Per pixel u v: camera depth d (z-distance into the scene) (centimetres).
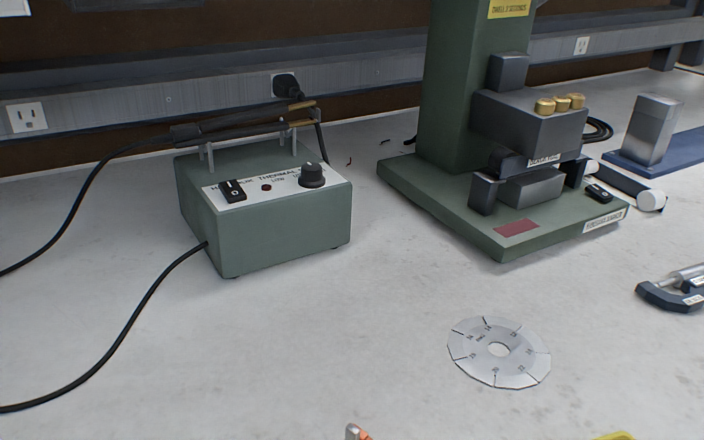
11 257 52.2
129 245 54.7
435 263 54.0
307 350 42.9
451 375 41.1
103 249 53.9
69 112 58.8
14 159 71.3
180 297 48.0
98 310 46.1
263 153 56.6
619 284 52.0
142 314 45.8
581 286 51.5
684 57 129.0
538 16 98.9
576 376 41.5
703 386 41.1
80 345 42.4
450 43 59.0
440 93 62.4
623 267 54.5
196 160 54.5
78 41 68.6
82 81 60.9
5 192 63.3
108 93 59.9
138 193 64.3
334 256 54.4
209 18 75.5
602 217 58.4
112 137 76.4
